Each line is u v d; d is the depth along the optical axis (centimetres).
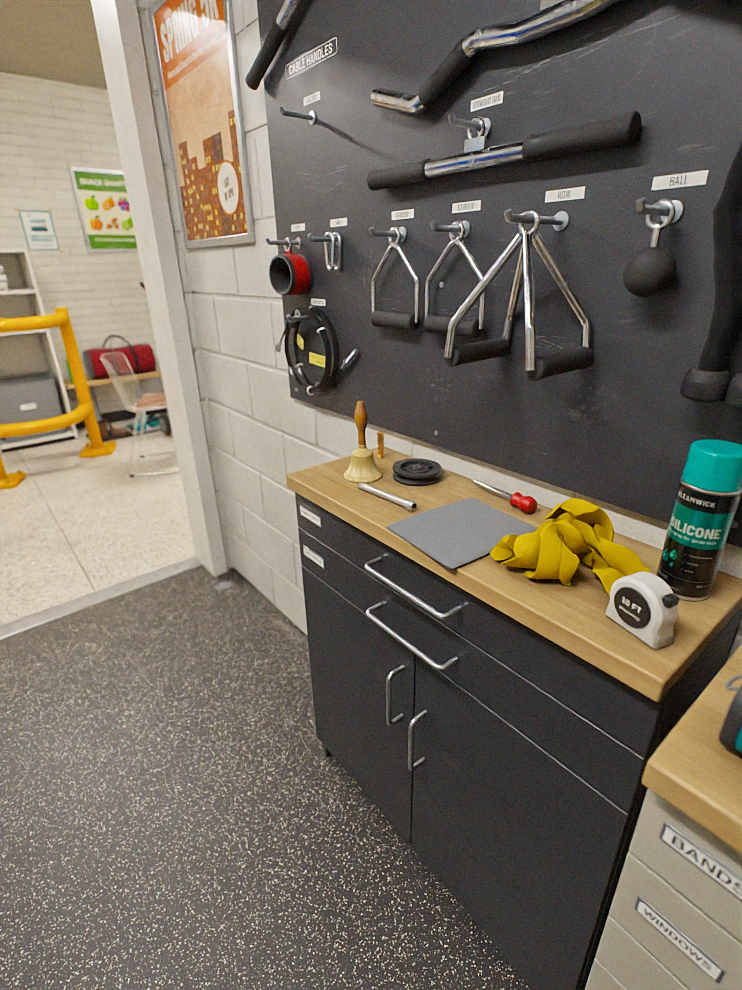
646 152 63.8
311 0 100.6
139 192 176.1
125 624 204.2
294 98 112.5
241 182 140.1
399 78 89.5
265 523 196.3
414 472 102.6
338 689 122.4
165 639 195.5
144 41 158.4
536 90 72.1
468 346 80.0
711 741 46.6
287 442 163.4
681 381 67.9
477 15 75.7
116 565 245.1
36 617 208.9
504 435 93.3
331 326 123.1
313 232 120.4
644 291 63.7
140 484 336.7
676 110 60.3
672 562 65.5
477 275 85.2
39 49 322.4
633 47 61.9
